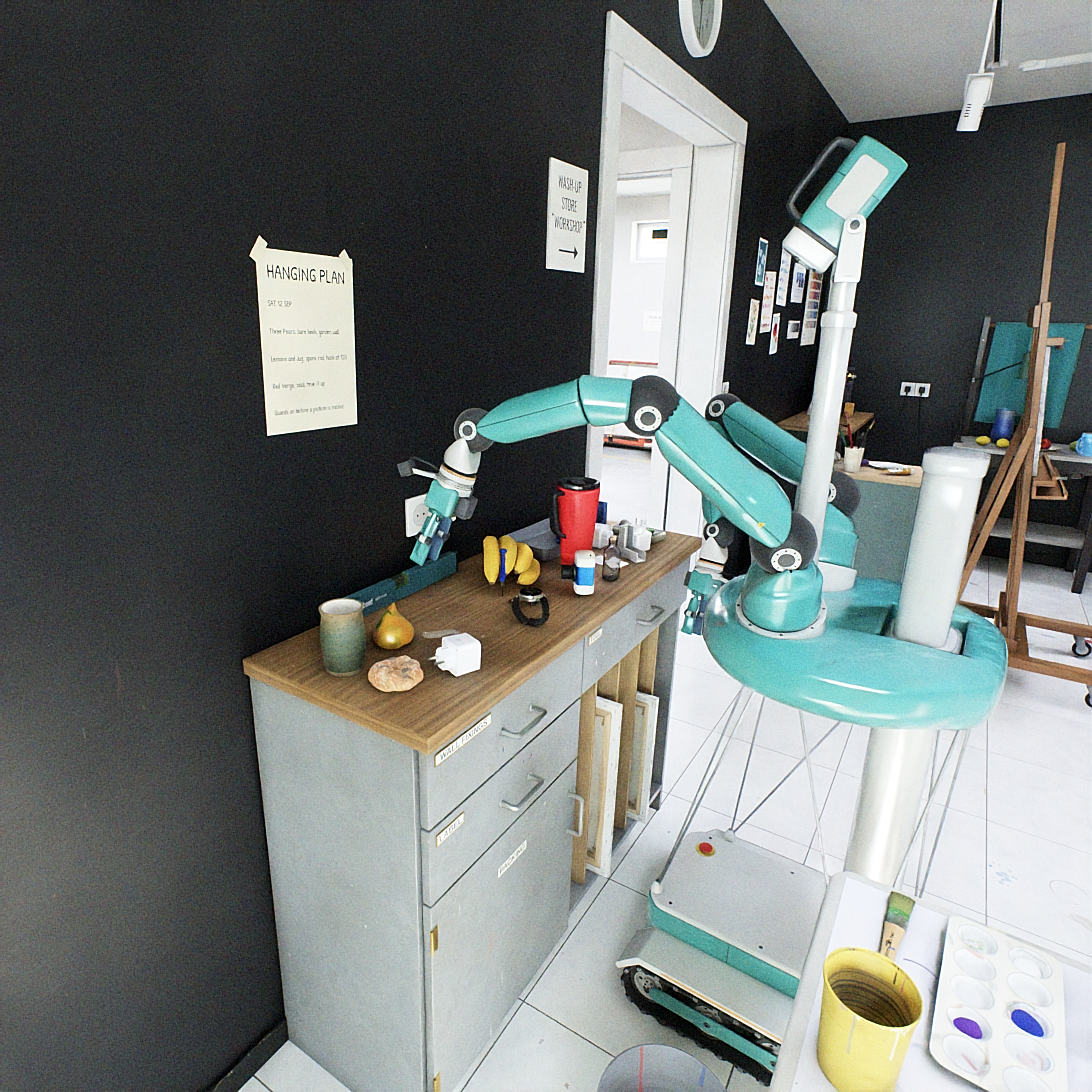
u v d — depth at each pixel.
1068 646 3.416
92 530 0.982
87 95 0.886
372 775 1.120
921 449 4.802
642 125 3.088
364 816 1.158
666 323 3.219
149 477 1.039
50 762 0.988
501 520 1.873
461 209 1.521
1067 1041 0.767
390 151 1.322
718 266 3.006
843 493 1.452
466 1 1.422
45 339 0.892
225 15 1.015
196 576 1.134
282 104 1.115
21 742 0.951
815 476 1.304
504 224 1.659
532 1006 1.584
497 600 1.504
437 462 1.604
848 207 1.161
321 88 1.171
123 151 0.931
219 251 1.070
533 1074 1.440
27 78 0.831
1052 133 4.077
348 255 1.282
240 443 1.160
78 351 0.927
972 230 4.374
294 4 1.103
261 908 1.380
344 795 1.174
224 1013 1.346
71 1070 1.100
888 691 1.097
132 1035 1.181
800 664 1.161
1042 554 4.566
